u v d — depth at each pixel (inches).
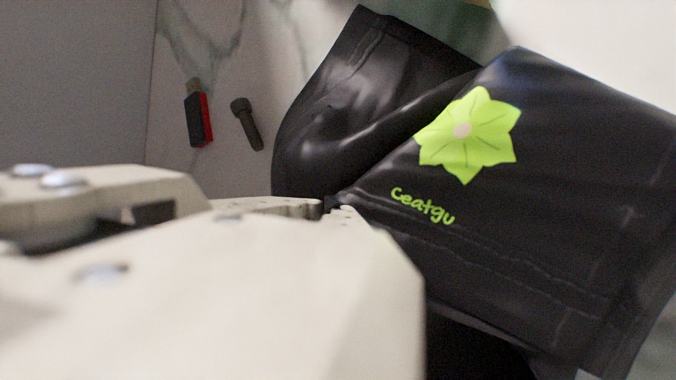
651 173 3.18
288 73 7.41
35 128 9.42
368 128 4.53
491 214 3.81
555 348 3.54
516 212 3.73
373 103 5.76
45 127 9.59
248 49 8.23
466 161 3.82
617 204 3.33
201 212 2.64
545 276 3.64
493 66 3.88
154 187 2.23
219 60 8.98
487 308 3.81
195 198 2.57
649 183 3.19
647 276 3.27
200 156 9.70
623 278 3.33
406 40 5.57
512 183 3.70
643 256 3.24
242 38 8.36
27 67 8.97
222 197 9.09
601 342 3.42
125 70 10.81
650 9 3.79
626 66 3.95
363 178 4.39
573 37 4.26
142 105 11.47
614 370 3.47
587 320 3.45
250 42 8.17
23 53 8.84
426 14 5.44
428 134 4.01
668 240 3.17
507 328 3.72
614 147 3.32
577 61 4.24
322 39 6.79
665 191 3.13
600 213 3.41
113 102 10.78
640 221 3.24
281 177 5.29
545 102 3.56
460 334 4.88
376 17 5.91
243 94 8.40
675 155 3.11
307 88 6.66
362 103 5.80
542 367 3.68
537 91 3.62
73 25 9.51
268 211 3.54
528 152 3.61
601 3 4.06
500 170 3.72
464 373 4.62
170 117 10.72
